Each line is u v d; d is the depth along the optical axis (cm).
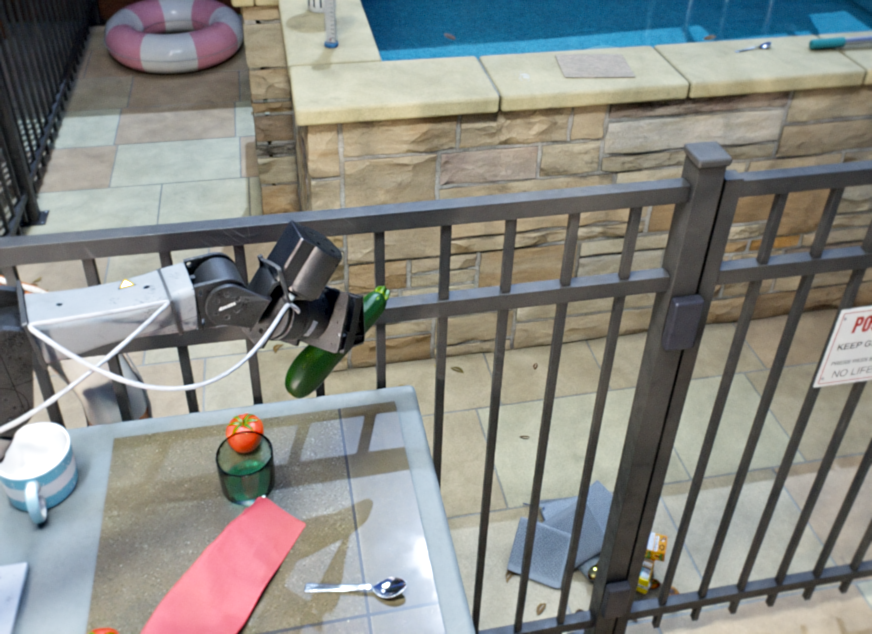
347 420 133.5
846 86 265.2
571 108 248.4
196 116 433.7
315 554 113.9
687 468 256.9
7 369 83.7
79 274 325.5
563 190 131.8
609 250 281.4
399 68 251.7
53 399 81.4
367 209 125.9
